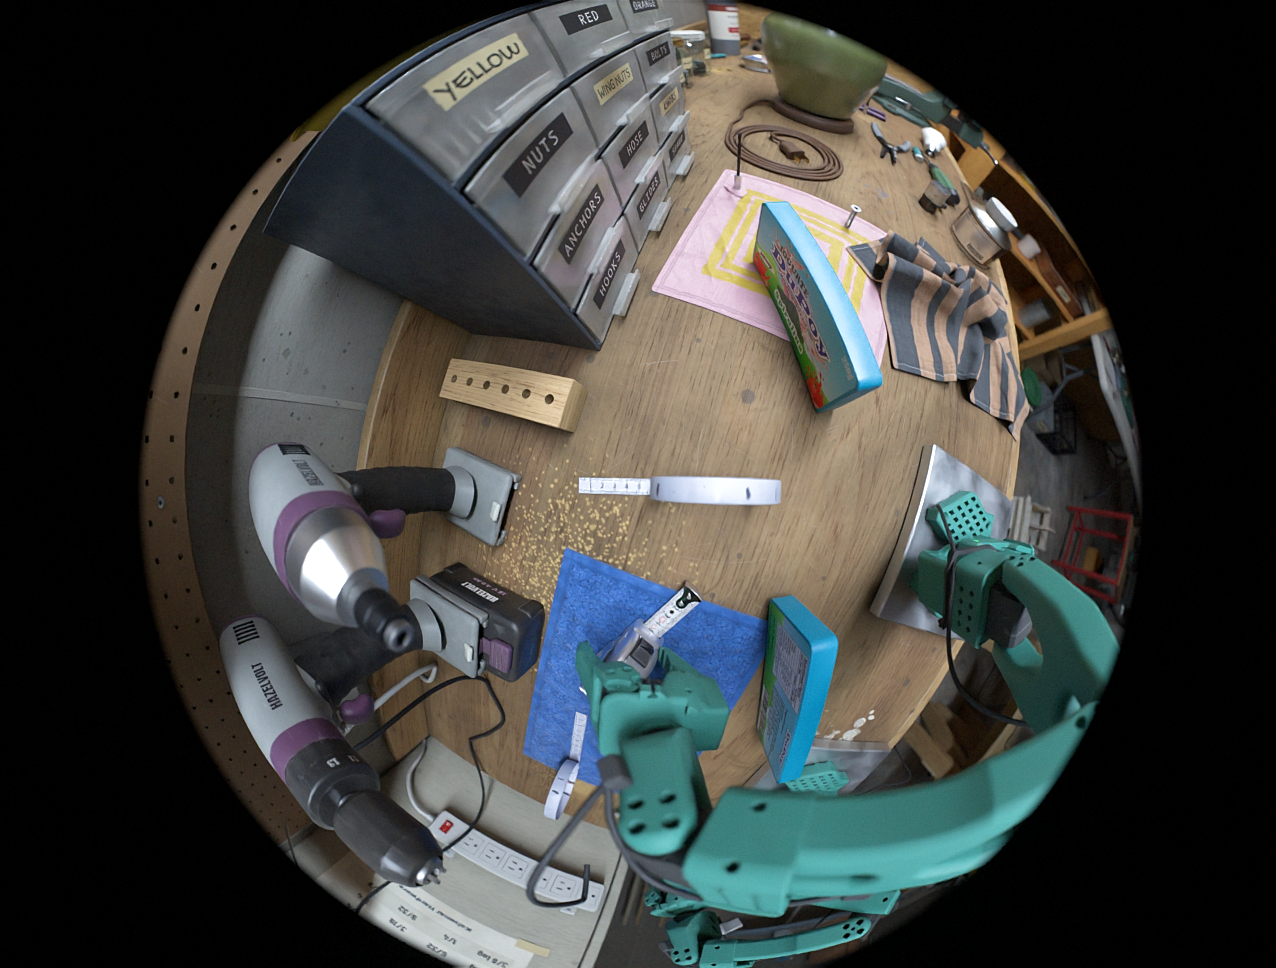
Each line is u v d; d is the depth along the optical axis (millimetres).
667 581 245
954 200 113
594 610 254
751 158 188
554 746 279
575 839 276
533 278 130
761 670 234
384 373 189
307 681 83
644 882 820
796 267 147
